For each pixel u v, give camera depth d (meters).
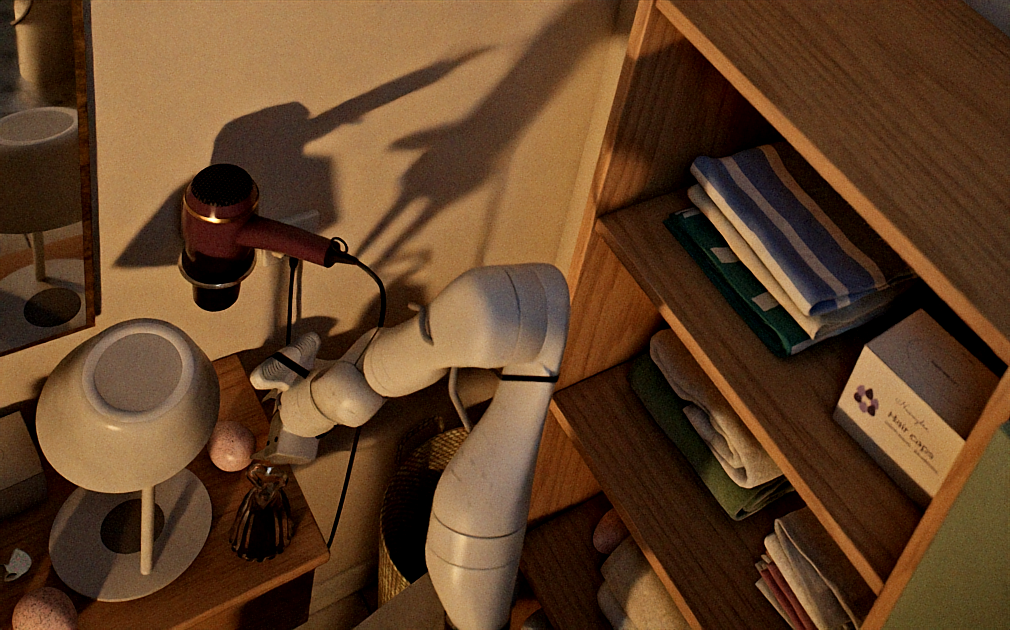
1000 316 0.969
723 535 1.490
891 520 1.179
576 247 1.460
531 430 1.180
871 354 1.195
